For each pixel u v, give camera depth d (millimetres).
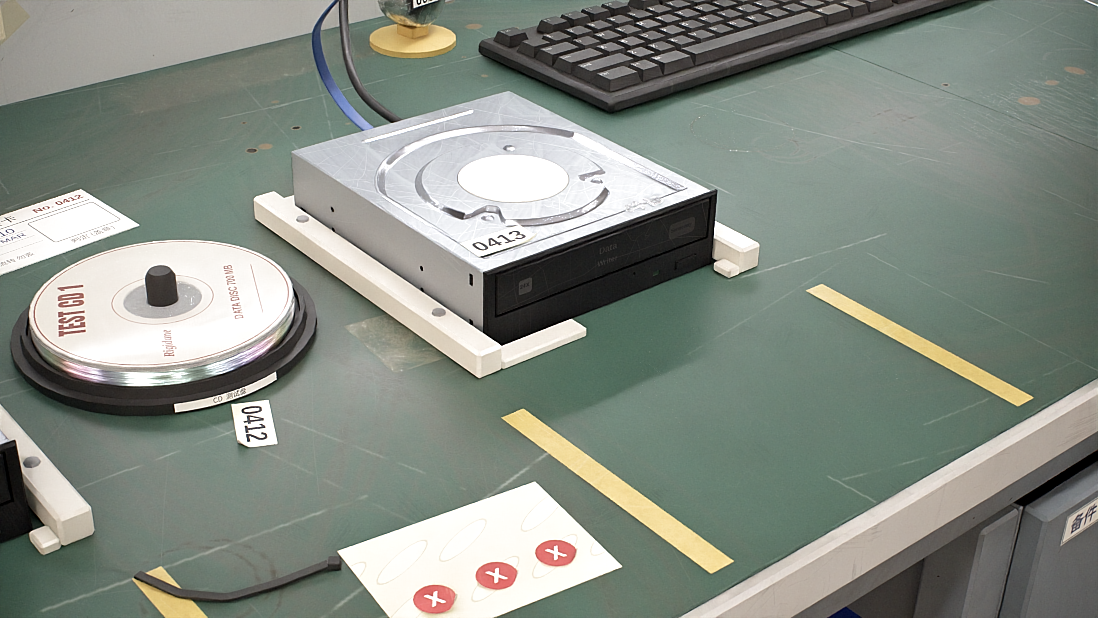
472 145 805
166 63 1006
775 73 1023
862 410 669
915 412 669
